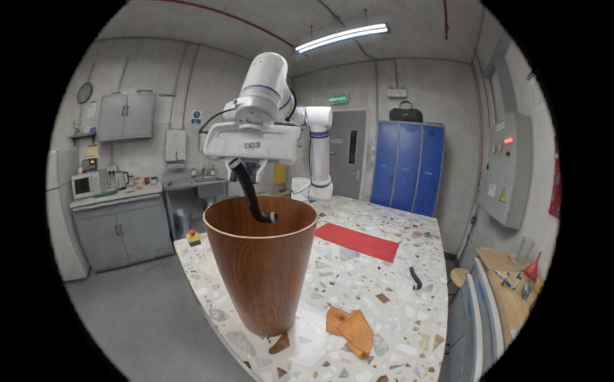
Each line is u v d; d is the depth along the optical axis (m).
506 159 0.537
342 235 1.053
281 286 0.285
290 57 2.316
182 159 1.847
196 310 0.949
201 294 0.457
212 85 1.983
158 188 1.365
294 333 0.374
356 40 1.630
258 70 0.301
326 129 0.975
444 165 1.724
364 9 0.969
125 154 1.227
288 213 0.466
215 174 2.402
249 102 0.289
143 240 1.223
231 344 0.297
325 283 0.615
